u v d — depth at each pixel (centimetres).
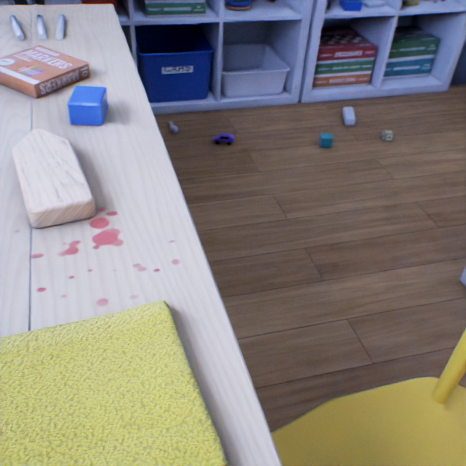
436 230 174.6
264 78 234.5
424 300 149.0
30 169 53.1
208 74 226.8
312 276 154.2
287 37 237.2
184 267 46.3
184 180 190.0
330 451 64.1
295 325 139.1
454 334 139.8
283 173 197.2
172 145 209.0
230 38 259.5
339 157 208.5
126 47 86.4
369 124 231.9
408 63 258.8
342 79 248.9
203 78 227.0
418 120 237.2
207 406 35.8
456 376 67.7
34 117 66.2
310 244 165.6
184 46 248.3
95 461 31.3
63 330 38.9
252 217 174.9
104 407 34.2
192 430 33.1
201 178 191.6
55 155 55.4
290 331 137.4
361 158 208.7
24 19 93.7
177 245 48.6
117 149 61.3
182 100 231.3
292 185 191.2
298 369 128.2
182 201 54.0
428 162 208.8
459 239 171.5
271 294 147.5
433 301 148.9
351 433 66.1
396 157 210.7
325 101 248.1
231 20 212.7
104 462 31.3
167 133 216.3
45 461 31.3
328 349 133.5
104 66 79.9
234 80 231.2
